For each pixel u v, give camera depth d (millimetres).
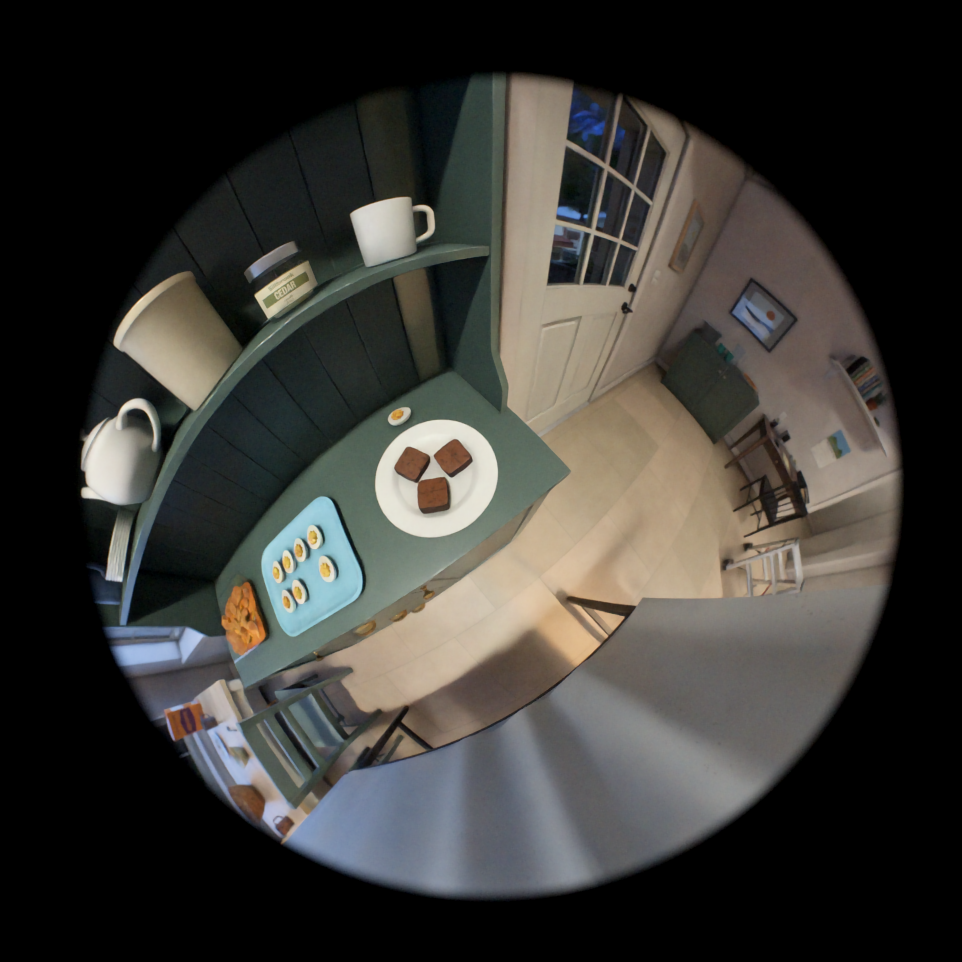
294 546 367
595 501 1396
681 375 1593
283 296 101
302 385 312
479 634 1104
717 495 1408
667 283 731
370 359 397
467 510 417
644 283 643
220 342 73
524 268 415
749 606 140
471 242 189
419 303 352
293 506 428
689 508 1367
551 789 94
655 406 1756
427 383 558
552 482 456
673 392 1853
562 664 1012
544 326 705
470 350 435
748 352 817
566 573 1235
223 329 71
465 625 1124
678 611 319
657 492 1420
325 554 387
